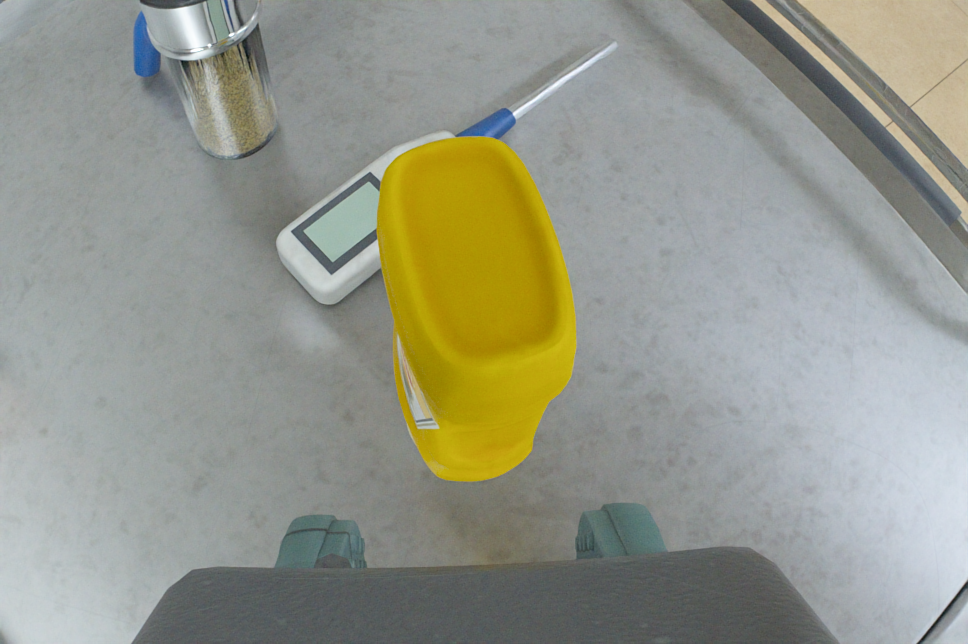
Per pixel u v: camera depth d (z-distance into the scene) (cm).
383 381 33.1
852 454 33.0
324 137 37.5
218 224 35.5
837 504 32.1
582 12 41.8
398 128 37.9
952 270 37.1
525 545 30.9
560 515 31.4
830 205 38.0
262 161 36.9
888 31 188.4
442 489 31.6
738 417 33.4
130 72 38.7
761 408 33.6
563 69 40.0
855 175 38.9
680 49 41.2
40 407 31.6
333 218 33.7
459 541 30.8
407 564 30.3
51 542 29.4
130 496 30.5
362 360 33.4
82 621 28.3
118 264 34.4
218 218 35.6
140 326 33.3
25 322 33.0
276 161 36.9
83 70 38.8
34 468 30.5
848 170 38.9
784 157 38.9
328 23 40.5
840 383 34.3
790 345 34.8
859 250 37.1
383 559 30.3
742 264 36.2
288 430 32.1
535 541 31.0
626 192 37.3
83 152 36.7
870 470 32.7
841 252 36.9
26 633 27.7
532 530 31.1
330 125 37.8
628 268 35.8
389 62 39.5
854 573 30.9
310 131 37.6
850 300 35.9
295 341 33.5
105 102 37.9
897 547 31.4
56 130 37.2
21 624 27.9
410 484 31.6
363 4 41.1
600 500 31.7
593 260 35.8
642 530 11.5
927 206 38.6
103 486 30.5
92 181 36.0
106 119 37.5
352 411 32.5
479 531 31.0
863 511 32.0
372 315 34.2
